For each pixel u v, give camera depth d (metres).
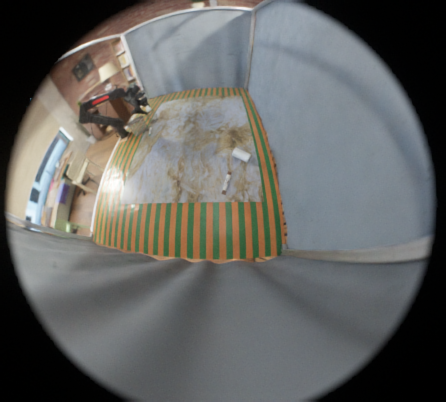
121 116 1.600
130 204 0.463
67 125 0.892
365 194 0.110
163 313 0.074
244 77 0.666
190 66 0.552
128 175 0.508
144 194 0.475
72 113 0.879
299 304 0.079
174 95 0.753
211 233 0.428
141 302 0.091
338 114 0.127
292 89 0.246
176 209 0.455
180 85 0.715
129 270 0.175
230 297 0.131
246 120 0.605
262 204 0.457
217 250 0.411
